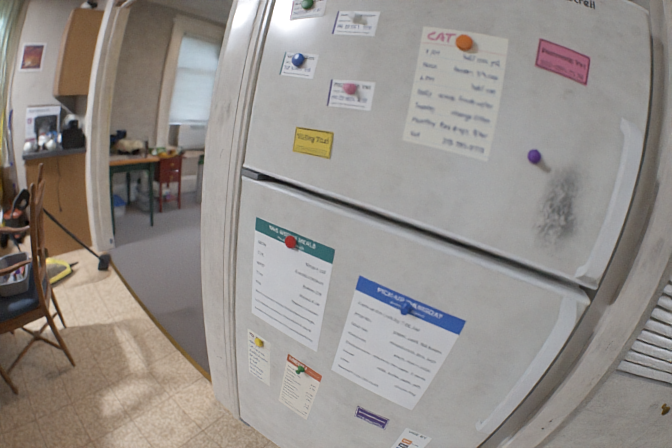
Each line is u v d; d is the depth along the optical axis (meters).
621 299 0.308
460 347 0.445
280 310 0.649
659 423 0.236
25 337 0.798
